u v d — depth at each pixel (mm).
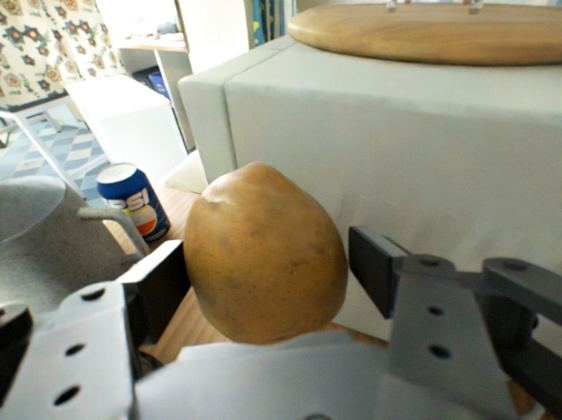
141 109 1233
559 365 54
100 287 60
